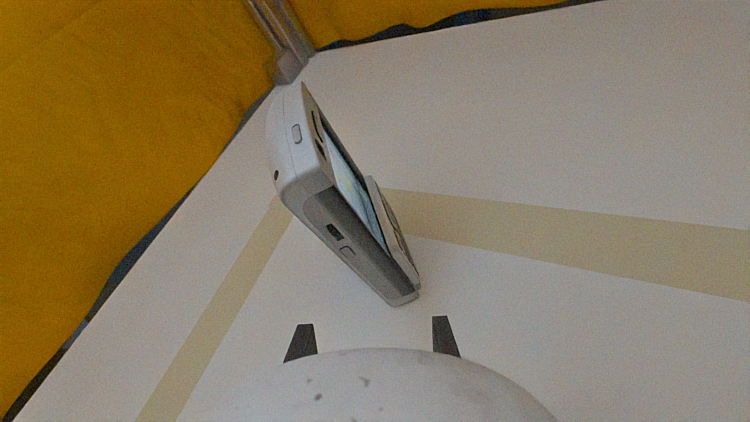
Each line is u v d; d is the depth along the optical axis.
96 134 0.322
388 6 0.428
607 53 0.259
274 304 0.244
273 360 0.217
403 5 0.409
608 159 0.206
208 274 0.295
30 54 0.274
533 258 0.188
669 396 0.133
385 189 0.268
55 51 0.285
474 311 0.184
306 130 0.114
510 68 0.296
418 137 0.290
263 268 0.271
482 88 0.295
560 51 0.283
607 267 0.170
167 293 0.302
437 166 0.261
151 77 0.353
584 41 0.278
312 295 0.235
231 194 0.359
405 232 0.235
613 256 0.172
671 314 0.148
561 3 1.849
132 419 0.234
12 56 0.267
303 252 0.264
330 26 0.481
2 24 0.258
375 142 0.311
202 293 0.283
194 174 0.403
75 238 0.332
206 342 0.249
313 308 0.228
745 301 0.140
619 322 0.154
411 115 0.313
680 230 0.166
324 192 0.113
